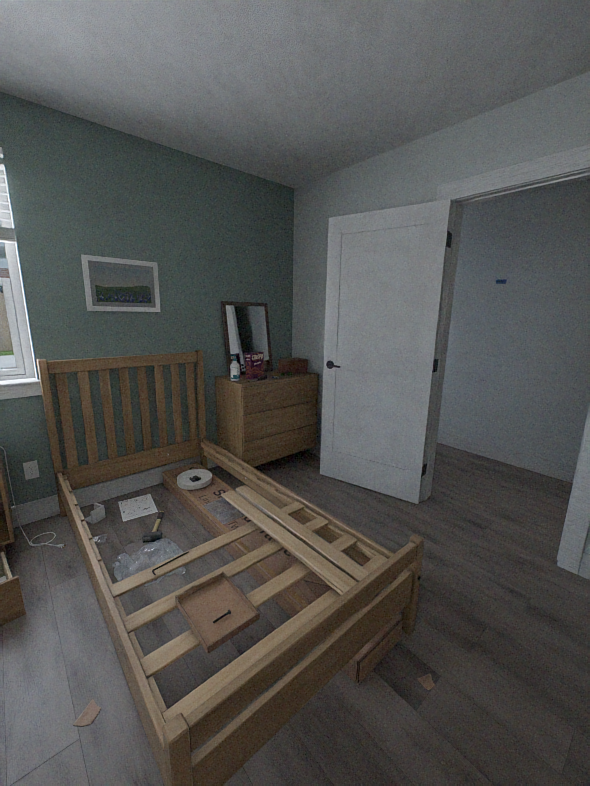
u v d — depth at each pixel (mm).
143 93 1770
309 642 996
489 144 1887
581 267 2633
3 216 1933
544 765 1048
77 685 1248
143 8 1272
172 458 2699
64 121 1961
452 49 1441
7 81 1695
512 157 1815
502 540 2102
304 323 3208
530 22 1302
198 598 1269
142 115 1969
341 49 1452
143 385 2456
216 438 3005
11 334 2051
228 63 1546
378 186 2435
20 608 1517
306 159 2493
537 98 1705
